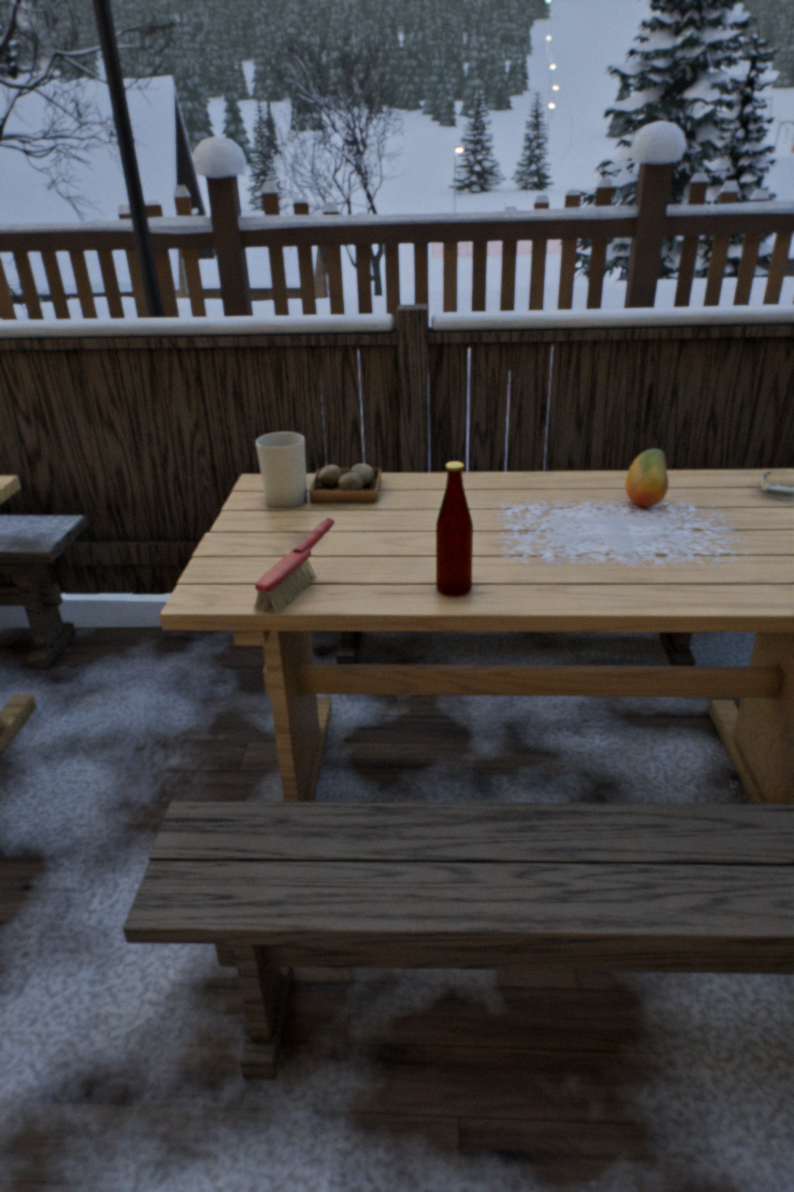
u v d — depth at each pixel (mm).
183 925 1239
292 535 1754
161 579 2929
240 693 2515
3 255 26775
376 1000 1605
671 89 41615
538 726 2333
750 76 9170
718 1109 1412
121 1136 1402
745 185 9407
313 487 1942
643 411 2534
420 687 1946
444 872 1313
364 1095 1448
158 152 27436
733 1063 1480
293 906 1263
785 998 1587
